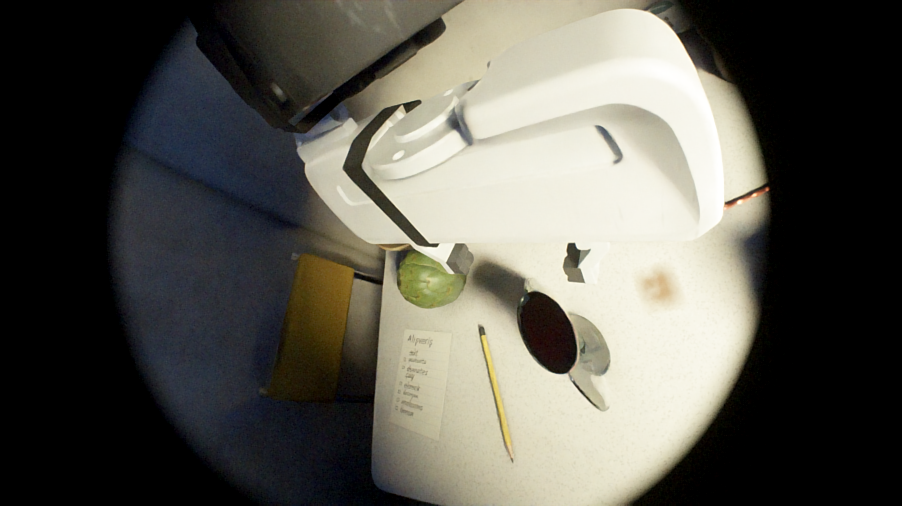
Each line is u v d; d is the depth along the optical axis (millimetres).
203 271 711
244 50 82
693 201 79
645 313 280
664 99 59
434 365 428
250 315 767
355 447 846
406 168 106
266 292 825
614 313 300
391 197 153
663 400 238
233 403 651
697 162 68
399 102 589
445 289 395
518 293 386
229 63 85
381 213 167
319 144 163
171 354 586
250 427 657
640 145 75
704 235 267
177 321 623
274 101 102
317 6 65
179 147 655
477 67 526
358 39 71
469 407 366
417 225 160
